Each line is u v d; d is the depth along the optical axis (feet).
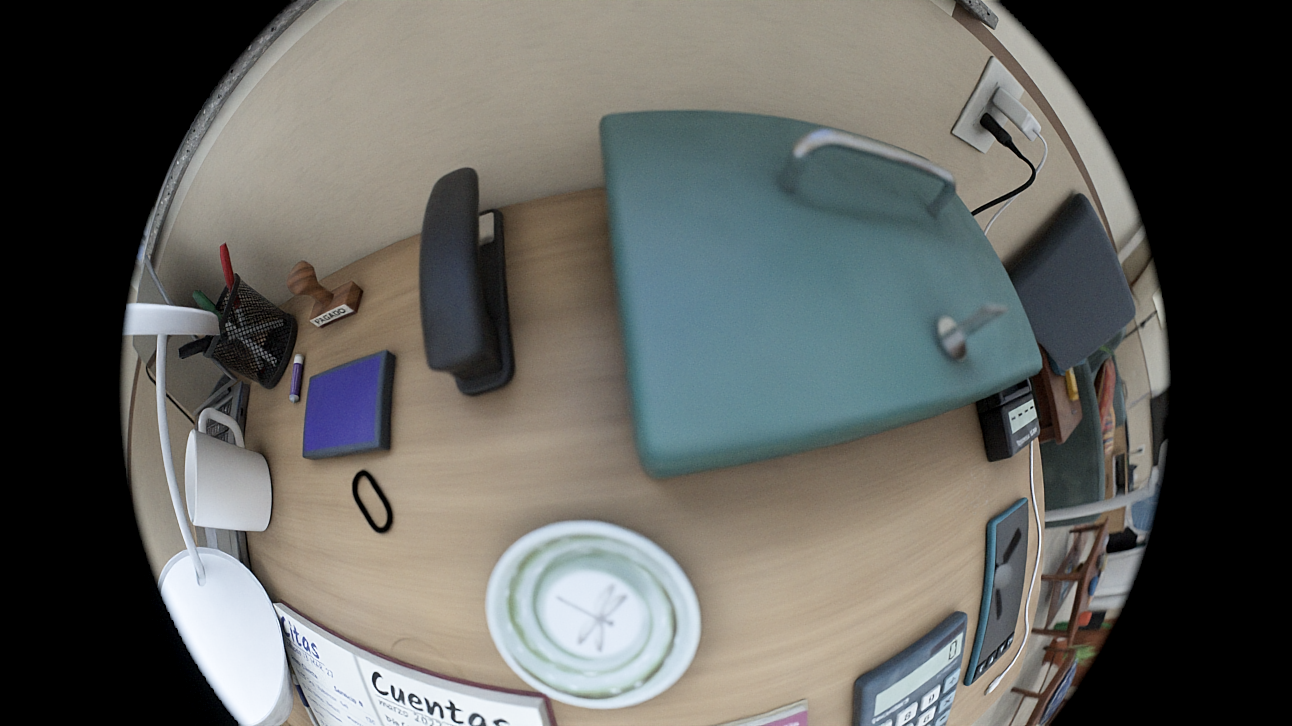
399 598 0.434
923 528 0.466
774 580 0.459
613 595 0.434
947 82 0.289
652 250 0.323
